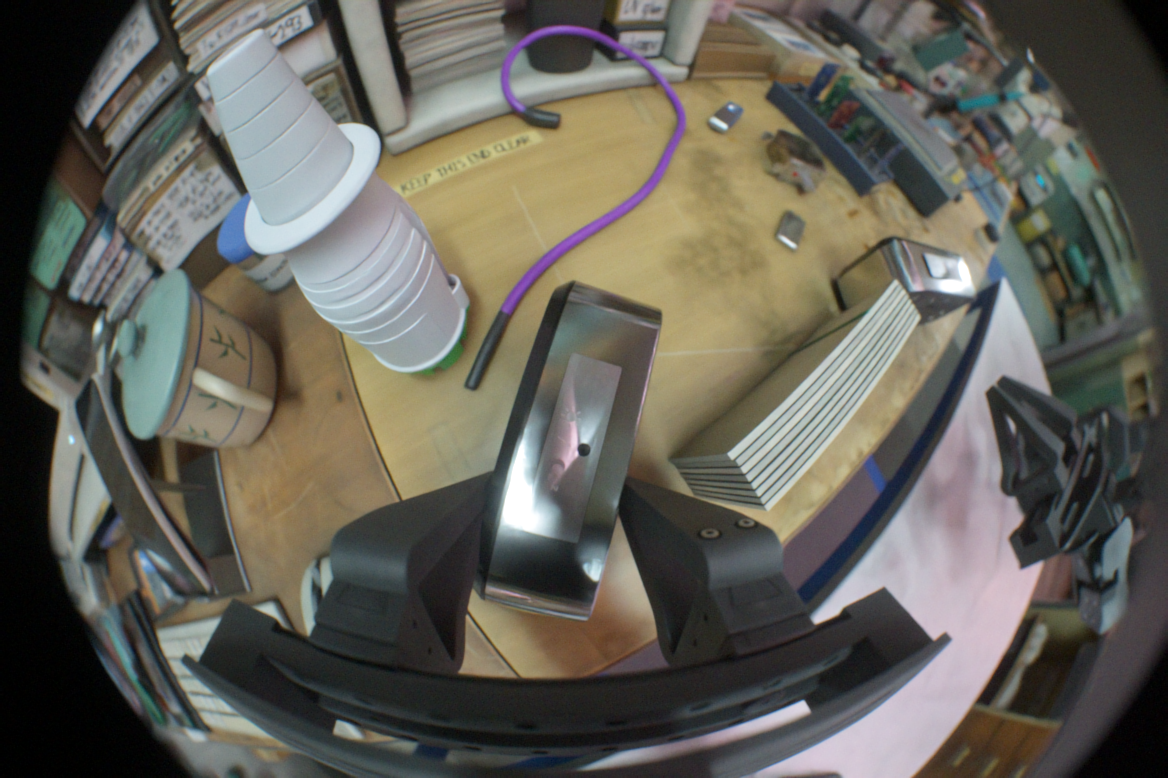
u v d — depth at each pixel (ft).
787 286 0.825
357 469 0.523
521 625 0.502
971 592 0.684
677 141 0.886
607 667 0.502
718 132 0.974
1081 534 0.242
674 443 0.658
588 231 0.734
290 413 0.513
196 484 0.347
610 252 0.755
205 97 0.185
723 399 0.703
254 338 0.447
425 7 0.490
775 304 0.800
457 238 0.698
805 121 1.049
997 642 0.629
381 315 0.342
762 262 0.831
